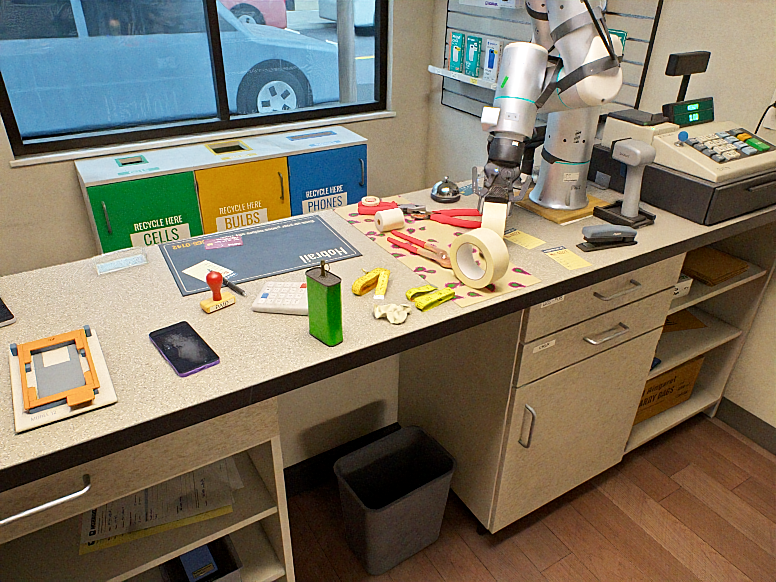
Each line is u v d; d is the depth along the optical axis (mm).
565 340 1415
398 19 2981
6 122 2354
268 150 2655
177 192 2467
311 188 2793
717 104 1939
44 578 1041
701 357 2070
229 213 2632
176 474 997
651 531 1798
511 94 1261
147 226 2465
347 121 3068
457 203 1614
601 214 1529
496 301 1170
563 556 1718
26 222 2510
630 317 1529
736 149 1601
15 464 786
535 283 1233
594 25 1168
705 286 1812
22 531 870
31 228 2531
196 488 1213
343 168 2835
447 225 1481
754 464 2041
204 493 1202
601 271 1308
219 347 1020
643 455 2068
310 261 1296
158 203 2447
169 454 948
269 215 2741
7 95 2316
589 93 1189
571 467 1750
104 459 888
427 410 1814
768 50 1769
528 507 1720
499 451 1525
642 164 1430
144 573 1280
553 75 1249
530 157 1701
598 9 1153
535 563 1697
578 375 1524
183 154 2582
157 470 950
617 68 1197
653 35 2053
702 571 1685
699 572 1682
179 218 2522
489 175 1321
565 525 1810
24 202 2472
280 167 2661
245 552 1329
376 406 1937
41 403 855
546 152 1529
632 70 2152
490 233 1172
